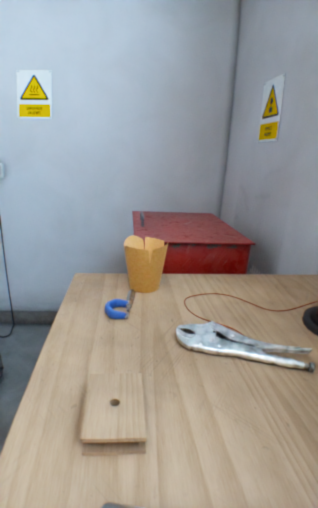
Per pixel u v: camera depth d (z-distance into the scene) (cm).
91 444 32.4
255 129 141.0
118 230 192.1
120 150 175.8
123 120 170.4
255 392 42.5
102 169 178.4
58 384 42.1
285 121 112.9
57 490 27.2
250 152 147.2
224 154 182.7
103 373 45.0
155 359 48.9
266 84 127.5
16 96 159.7
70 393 40.6
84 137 171.3
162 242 75.4
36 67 155.7
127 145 175.3
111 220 189.4
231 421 37.3
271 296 74.2
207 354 50.8
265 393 42.3
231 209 173.6
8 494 26.0
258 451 32.9
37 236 188.0
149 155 178.5
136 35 155.4
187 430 35.8
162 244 75.5
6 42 149.2
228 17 156.1
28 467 29.3
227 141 180.2
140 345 52.4
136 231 120.1
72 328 56.3
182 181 185.7
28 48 151.7
